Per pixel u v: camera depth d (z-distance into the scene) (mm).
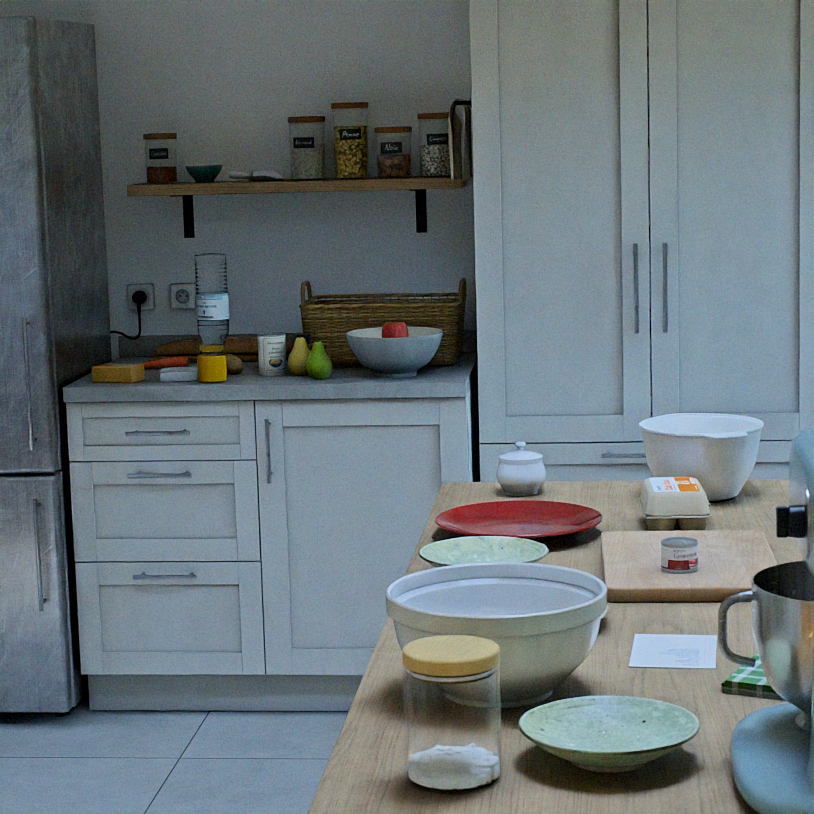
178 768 4793
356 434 5020
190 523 5100
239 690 5223
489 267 5031
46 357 4986
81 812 4511
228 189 5364
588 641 2235
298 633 5118
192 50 5505
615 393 5058
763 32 4881
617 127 4952
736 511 3266
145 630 5158
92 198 5438
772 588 2090
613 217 4988
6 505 5055
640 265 4993
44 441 5018
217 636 5141
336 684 5194
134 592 5144
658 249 4982
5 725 5171
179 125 5541
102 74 5541
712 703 2239
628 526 3175
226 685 5224
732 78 4905
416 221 5512
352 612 5094
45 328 4975
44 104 4981
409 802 1950
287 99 5500
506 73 4959
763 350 5003
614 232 4994
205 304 5249
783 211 4944
